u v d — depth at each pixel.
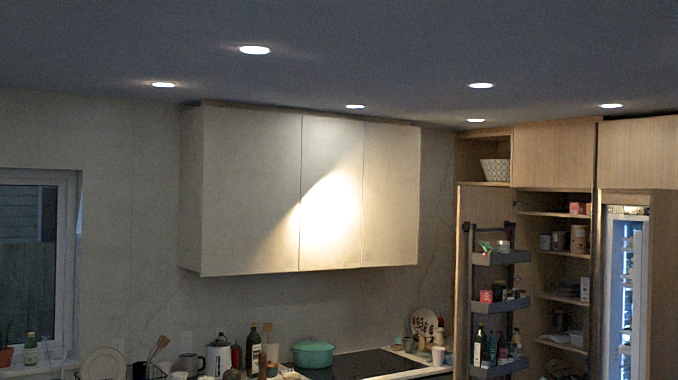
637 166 3.484
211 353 3.552
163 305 3.614
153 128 3.564
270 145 3.572
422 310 4.640
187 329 3.696
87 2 1.649
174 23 1.839
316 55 2.230
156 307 3.592
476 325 3.941
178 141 3.646
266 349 3.815
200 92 3.175
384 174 4.029
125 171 3.482
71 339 3.485
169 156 3.618
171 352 3.645
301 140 3.688
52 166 3.277
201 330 3.744
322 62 2.350
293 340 4.094
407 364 4.038
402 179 4.112
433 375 3.999
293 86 2.918
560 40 1.934
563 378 4.189
